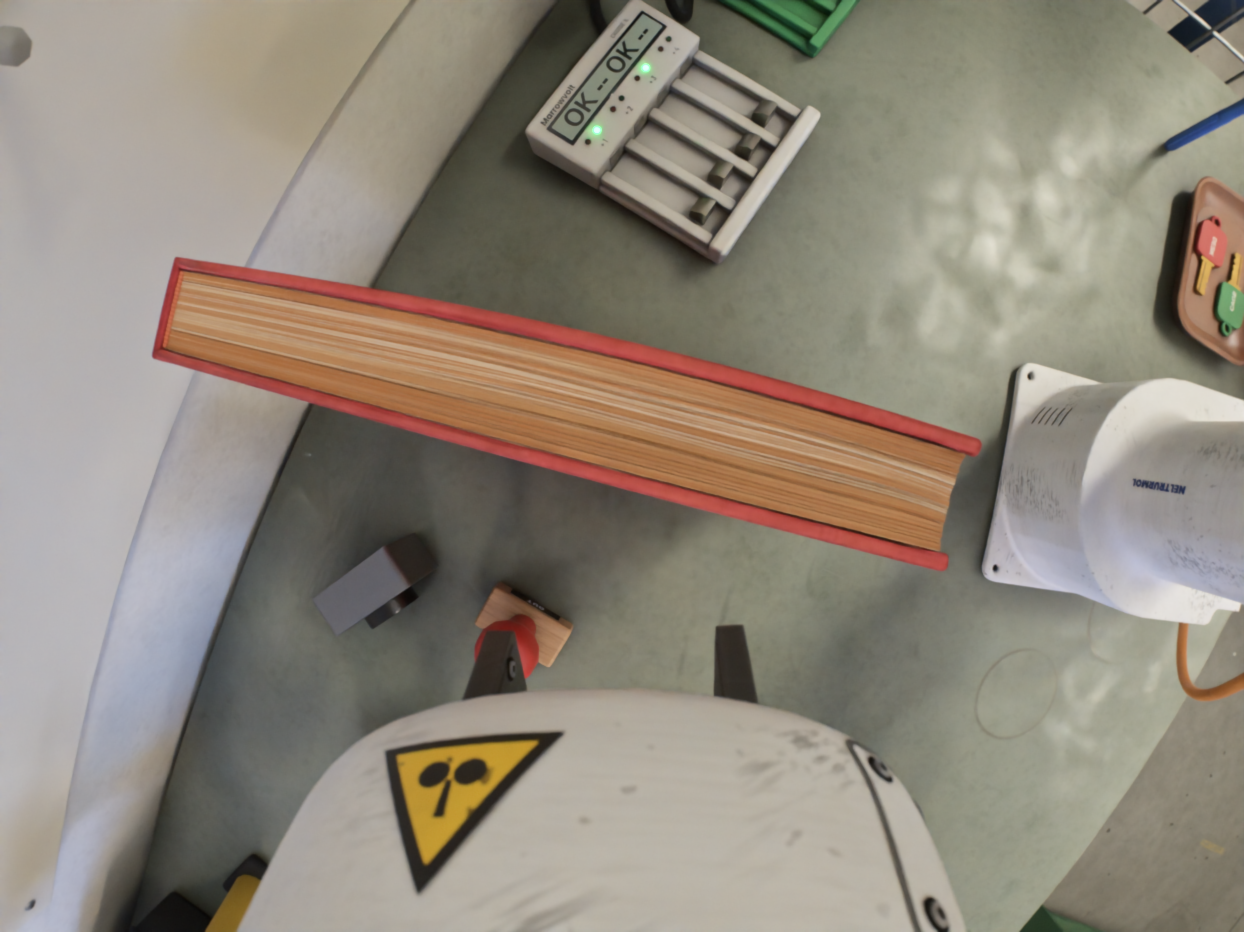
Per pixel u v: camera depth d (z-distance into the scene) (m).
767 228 0.319
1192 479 0.195
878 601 0.327
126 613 0.252
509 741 0.051
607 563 0.333
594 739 0.051
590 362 0.122
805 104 0.314
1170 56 0.296
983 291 0.315
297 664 0.345
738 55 0.314
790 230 0.319
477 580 0.337
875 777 0.053
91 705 0.247
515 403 0.123
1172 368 0.310
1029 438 0.298
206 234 0.182
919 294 0.317
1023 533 0.298
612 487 0.331
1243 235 0.296
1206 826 1.213
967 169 0.311
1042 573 0.303
